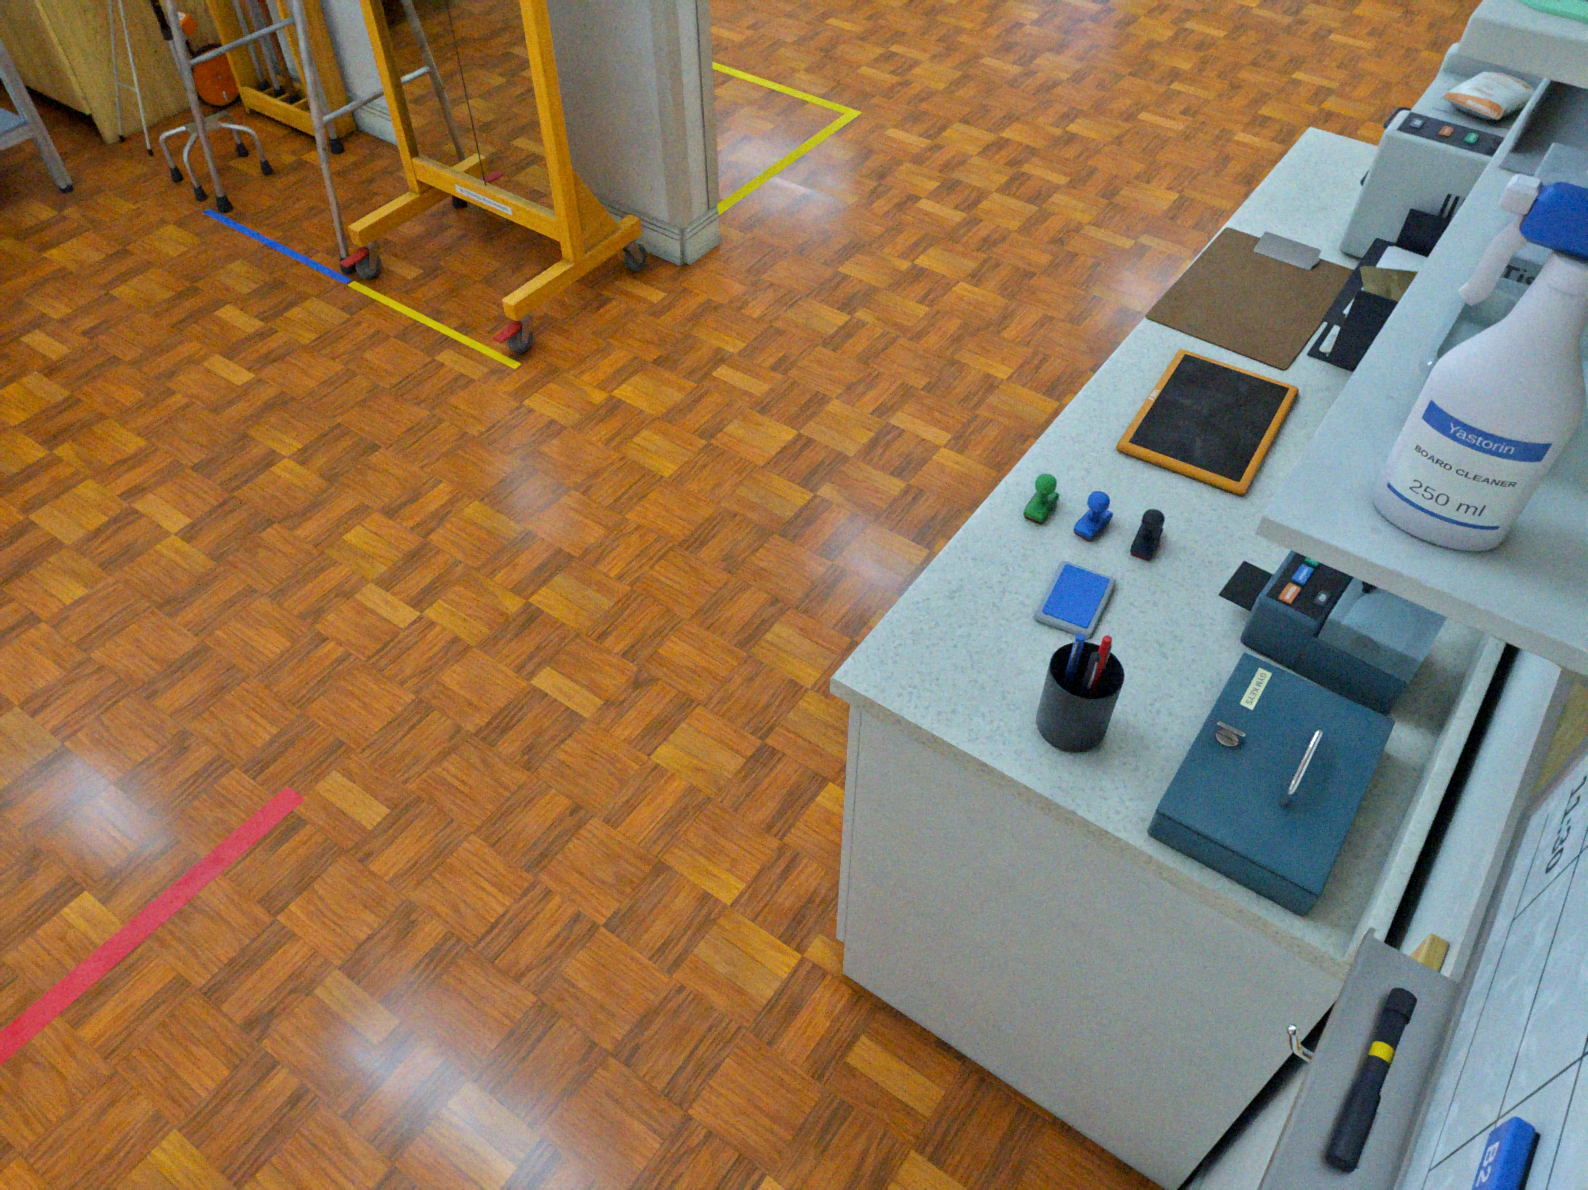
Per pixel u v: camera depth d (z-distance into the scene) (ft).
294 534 8.532
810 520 8.636
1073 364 9.838
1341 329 5.685
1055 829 4.306
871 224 11.228
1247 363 5.833
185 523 8.602
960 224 11.231
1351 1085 2.509
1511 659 4.543
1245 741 4.160
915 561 8.369
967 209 11.404
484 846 6.881
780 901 6.656
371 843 6.893
